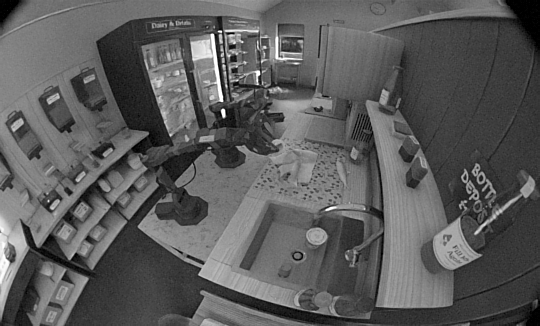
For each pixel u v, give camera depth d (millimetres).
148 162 616
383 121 601
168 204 928
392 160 429
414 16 2132
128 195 1767
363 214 771
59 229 949
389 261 240
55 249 843
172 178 2221
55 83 773
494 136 157
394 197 339
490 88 143
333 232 821
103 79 1264
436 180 363
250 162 1243
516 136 98
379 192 776
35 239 645
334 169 996
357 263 517
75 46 764
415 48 465
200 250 790
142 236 1599
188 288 1248
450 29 200
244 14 2923
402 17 2339
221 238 715
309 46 4086
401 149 436
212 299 561
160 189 2084
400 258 239
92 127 1355
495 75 115
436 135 386
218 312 522
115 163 1791
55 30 453
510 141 114
